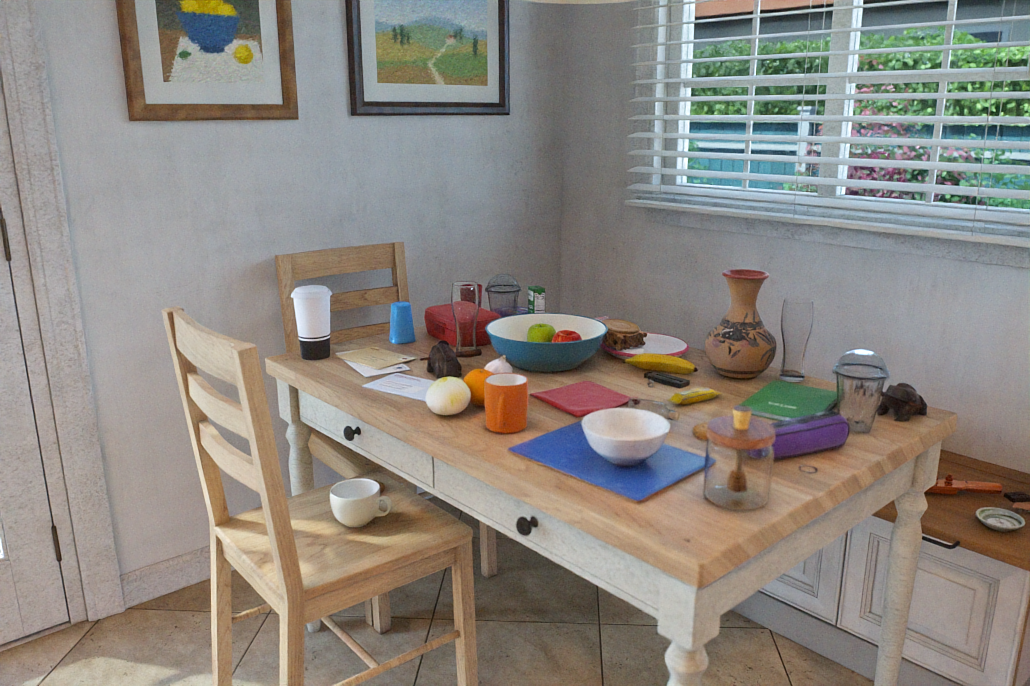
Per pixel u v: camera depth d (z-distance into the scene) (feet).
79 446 6.999
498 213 9.687
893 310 7.439
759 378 6.095
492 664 6.816
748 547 3.830
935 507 6.230
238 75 7.322
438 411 5.254
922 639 6.242
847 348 7.836
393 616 7.473
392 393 5.765
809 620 6.934
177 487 7.721
